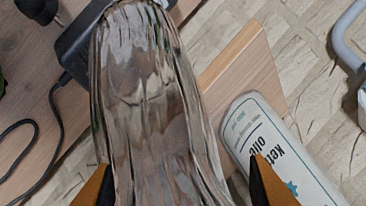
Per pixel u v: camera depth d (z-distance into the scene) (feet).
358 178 1.286
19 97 1.589
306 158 1.077
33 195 2.009
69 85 1.704
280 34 1.683
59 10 1.487
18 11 1.395
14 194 1.858
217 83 1.143
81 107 1.811
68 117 1.798
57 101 1.713
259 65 1.217
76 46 1.457
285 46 1.645
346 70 1.457
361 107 1.229
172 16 1.831
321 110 1.443
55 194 1.948
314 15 1.639
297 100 1.506
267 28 1.730
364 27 1.496
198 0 1.870
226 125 1.231
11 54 1.468
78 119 1.839
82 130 1.892
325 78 1.487
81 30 1.458
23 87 1.575
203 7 1.974
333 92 1.448
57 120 1.748
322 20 1.604
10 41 1.438
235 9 1.879
